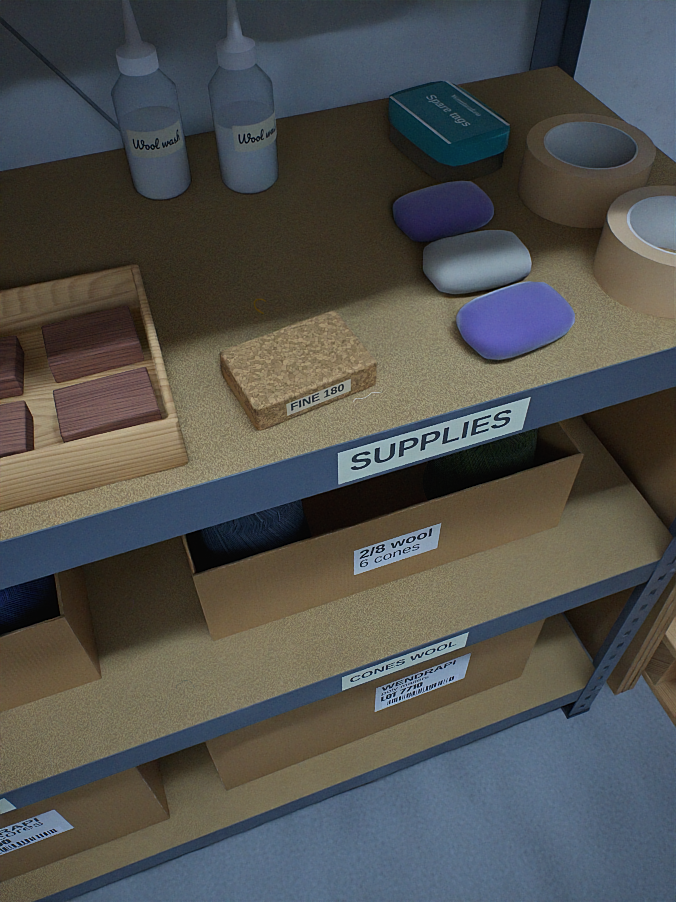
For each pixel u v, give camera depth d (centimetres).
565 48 86.3
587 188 65.1
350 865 114.5
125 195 72.2
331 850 115.8
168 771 111.9
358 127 79.8
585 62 92.1
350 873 113.8
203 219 69.5
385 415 54.0
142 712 79.1
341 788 112.7
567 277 63.6
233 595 78.3
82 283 57.5
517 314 56.5
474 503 81.8
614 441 102.4
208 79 78.1
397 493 96.0
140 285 56.5
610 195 65.6
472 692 117.2
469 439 57.3
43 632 71.2
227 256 66.0
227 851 115.9
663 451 91.9
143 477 50.7
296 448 52.2
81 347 55.0
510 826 117.6
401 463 56.5
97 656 82.4
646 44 93.3
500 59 87.9
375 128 79.6
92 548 51.2
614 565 89.5
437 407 54.4
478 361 57.4
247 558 74.5
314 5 76.4
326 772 111.5
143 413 51.0
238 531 75.5
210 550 79.9
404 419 53.7
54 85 73.5
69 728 78.1
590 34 89.6
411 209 65.6
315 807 119.7
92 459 48.0
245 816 107.8
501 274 60.9
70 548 50.4
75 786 78.7
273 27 76.6
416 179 73.3
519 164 74.8
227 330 59.9
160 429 48.0
